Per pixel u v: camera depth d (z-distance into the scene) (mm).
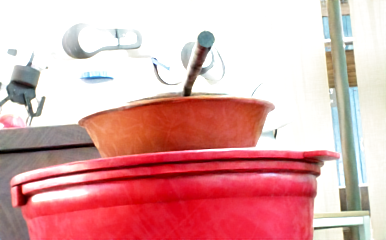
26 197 1489
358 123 6156
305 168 1457
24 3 3628
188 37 3595
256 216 1391
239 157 1366
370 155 3546
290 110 3142
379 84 3573
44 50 2800
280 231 1419
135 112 1490
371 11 3610
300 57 3600
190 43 3025
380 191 3526
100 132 1547
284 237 1425
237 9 3602
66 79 3587
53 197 1413
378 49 3590
